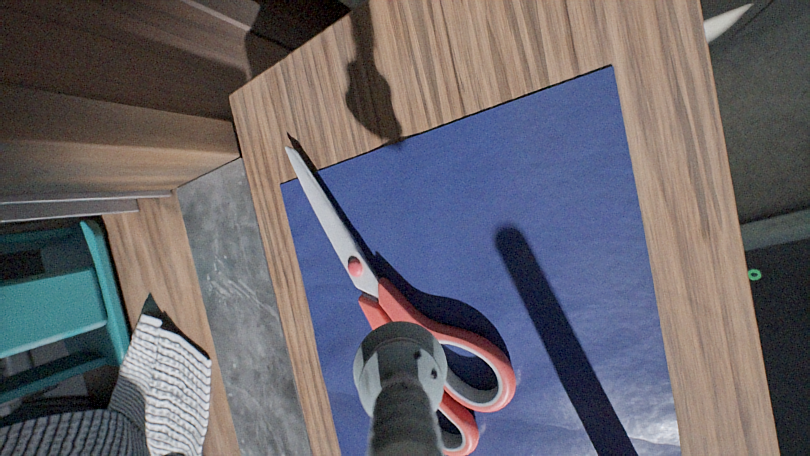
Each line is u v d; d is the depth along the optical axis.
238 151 0.240
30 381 0.375
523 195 0.142
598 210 0.128
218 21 0.262
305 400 0.243
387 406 0.072
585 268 0.134
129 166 0.209
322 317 0.219
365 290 0.185
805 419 0.556
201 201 0.276
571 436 0.146
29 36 0.164
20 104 0.147
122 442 0.443
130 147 0.181
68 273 0.367
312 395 0.238
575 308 0.138
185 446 0.356
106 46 0.192
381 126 0.175
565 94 0.128
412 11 0.156
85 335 0.450
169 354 0.343
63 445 0.420
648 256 0.122
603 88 0.122
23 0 0.165
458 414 0.164
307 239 0.215
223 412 0.315
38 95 0.152
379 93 0.172
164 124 0.199
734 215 0.110
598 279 0.132
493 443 0.167
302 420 0.248
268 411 0.271
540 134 0.135
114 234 0.389
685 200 0.115
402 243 0.177
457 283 0.164
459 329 0.161
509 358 0.156
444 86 0.154
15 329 0.326
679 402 0.124
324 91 0.191
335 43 0.182
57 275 0.359
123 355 0.391
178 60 0.228
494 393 0.152
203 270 0.291
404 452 0.050
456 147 0.154
